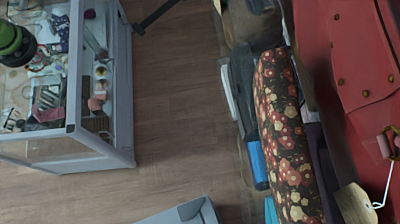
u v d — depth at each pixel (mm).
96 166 1976
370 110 299
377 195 307
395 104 282
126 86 2101
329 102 380
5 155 1574
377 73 291
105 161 1857
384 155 271
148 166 2106
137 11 2456
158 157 2119
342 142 364
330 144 389
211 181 2053
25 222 2052
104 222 2021
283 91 355
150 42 2372
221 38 2344
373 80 296
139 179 2085
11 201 2096
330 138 387
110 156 1704
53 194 2092
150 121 2195
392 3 271
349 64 313
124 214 2028
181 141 2141
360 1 298
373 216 295
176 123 2179
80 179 2110
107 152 1619
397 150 272
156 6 2459
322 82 392
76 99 1301
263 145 390
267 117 366
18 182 2130
